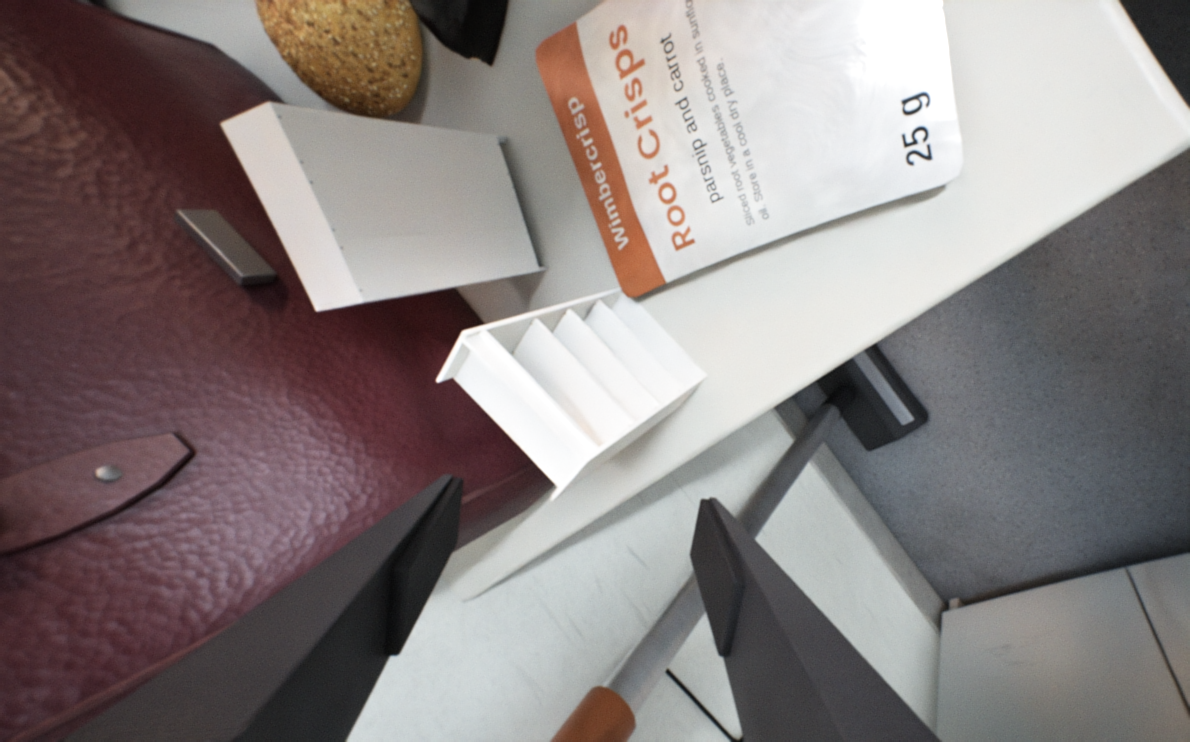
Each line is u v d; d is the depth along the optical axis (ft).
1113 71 0.575
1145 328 2.636
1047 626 2.796
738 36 0.650
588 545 1.852
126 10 1.134
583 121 0.786
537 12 0.798
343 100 0.893
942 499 3.313
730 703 1.958
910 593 3.297
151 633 0.645
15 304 0.685
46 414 0.674
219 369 0.729
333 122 0.665
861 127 0.636
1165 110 0.570
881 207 0.694
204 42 1.030
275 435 0.732
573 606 1.705
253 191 0.827
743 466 2.751
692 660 1.929
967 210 0.658
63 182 0.725
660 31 0.690
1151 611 2.550
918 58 0.603
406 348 0.872
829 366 0.796
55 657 0.611
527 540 1.238
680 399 0.855
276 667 0.180
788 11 0.627
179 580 0.669
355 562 0.242
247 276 0.752
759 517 2.074
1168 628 2.439
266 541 0.706
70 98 0.752
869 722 0.195
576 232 0.896
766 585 0.277
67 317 0.696
